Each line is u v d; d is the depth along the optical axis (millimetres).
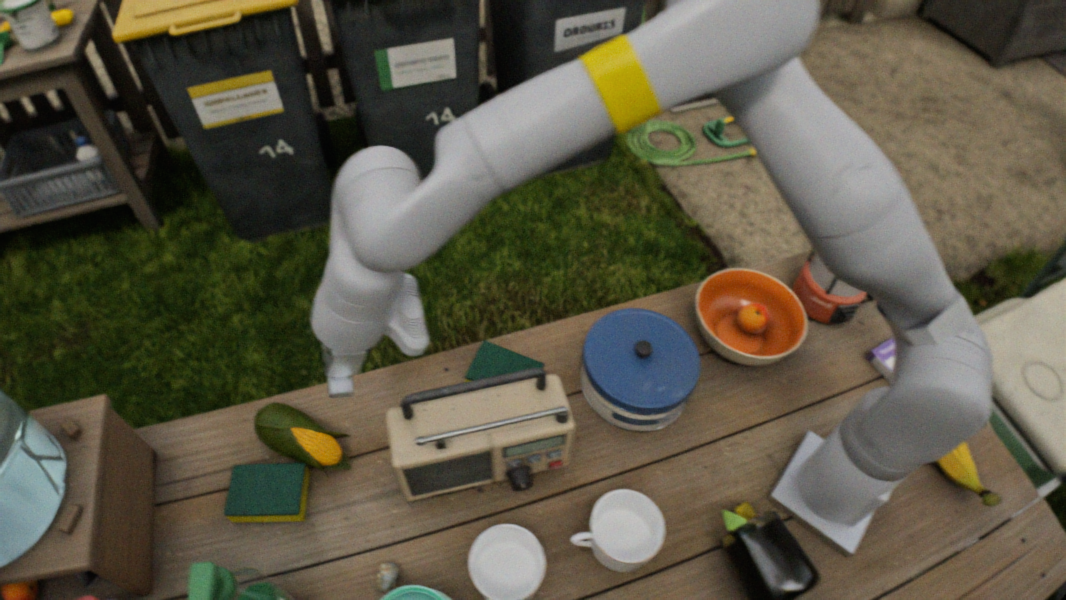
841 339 924
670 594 684
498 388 754
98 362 1824
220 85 1694
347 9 1638
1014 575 644
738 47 407
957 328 528
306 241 2176
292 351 1846
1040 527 682
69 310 1981
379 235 439
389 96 1893
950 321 524
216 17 1529
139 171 2136
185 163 2528
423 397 703
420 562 724
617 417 824
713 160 2383
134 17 1521
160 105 2431
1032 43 2802
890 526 716
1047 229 2056
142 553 702
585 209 2240
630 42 417
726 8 400
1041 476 856
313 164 2002
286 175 1997
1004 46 2762
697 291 1006
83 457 665
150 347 1861
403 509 772
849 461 635
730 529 668
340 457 796
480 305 1910
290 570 721
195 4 1553
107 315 1963
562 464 790
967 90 2715
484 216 2233
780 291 927
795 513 728
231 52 1637
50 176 1908
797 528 727
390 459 821
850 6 3103
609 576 703
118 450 720
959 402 493
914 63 2891
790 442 810
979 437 788
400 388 899
